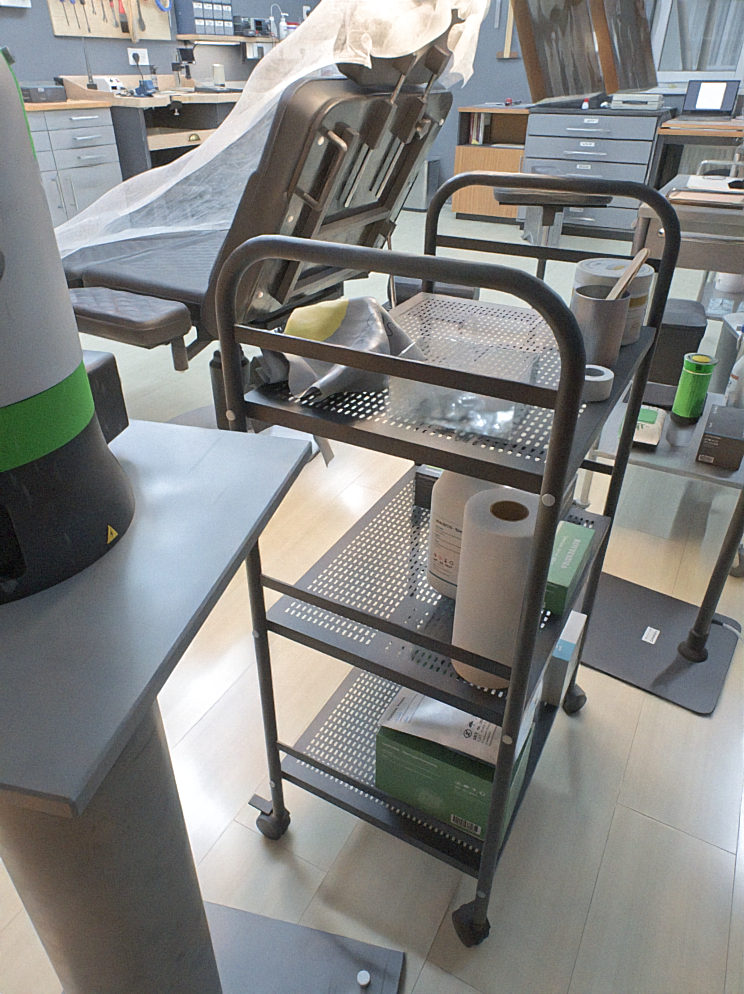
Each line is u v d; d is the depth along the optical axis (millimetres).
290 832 1180
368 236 1992
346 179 1633
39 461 336
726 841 1175
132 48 4243
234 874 1120
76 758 268
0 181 285
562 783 1264
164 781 520
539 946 1034
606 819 1205
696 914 1076
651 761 1305
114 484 390
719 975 1006
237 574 1767
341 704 1210
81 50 3957
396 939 1040
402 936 1043
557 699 1200
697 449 1807
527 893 1098
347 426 701
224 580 366
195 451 477
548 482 597
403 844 1163
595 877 1121
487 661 745
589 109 4796
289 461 466
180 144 4036
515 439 679
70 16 3835
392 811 1039
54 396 335
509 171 5331
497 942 1038
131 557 375
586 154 4878
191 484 440
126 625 330
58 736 276
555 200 2449
